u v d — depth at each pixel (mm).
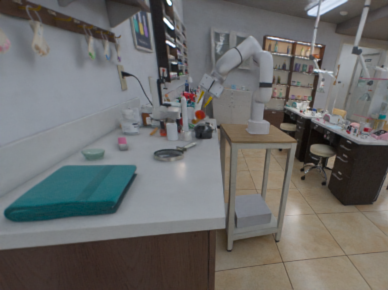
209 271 596
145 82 1621
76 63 819
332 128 2470
